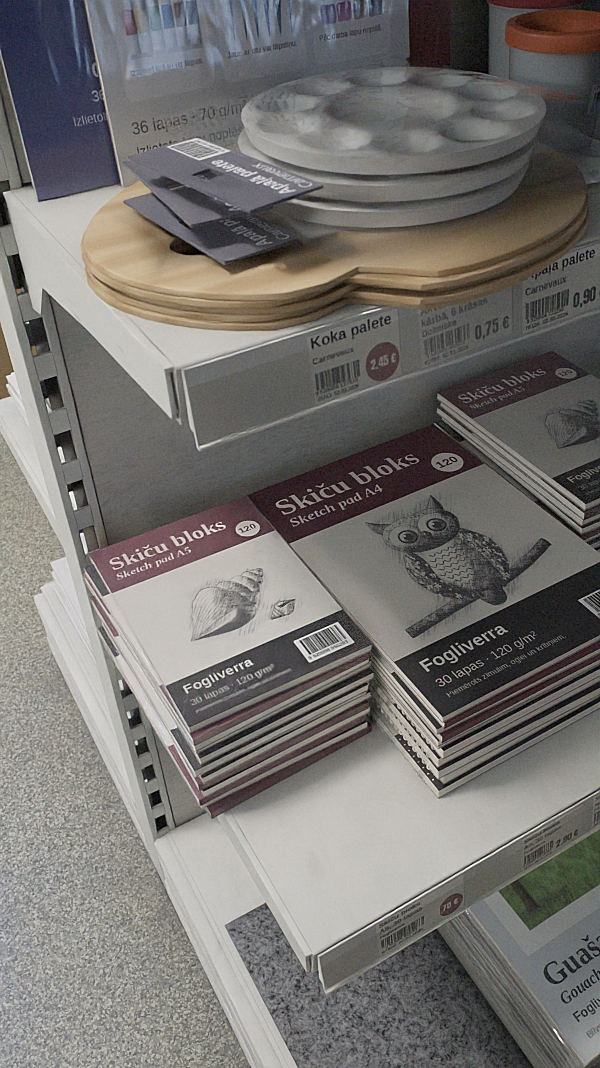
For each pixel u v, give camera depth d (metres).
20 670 1.522
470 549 0.765
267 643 0.683
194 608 0.715
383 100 0.523
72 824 1.296
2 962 1.150
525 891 0.930
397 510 0.809
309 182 0.446
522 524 0.787
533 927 0.902
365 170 0.462
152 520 0.837
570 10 0.616
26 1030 1.086
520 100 0.511
